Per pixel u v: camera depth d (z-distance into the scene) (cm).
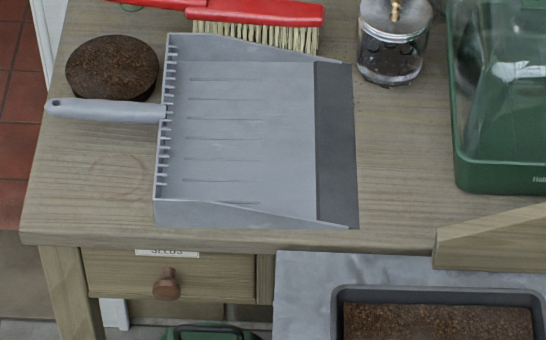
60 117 134.8
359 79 139.1
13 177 241.6
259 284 134.8
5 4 273.5
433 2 145.5
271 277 133.5
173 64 139.8
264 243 124.7
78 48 138.0
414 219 126.3
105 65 136.0
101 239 125.4
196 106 135.7
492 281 121.5
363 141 133.1
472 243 118.4
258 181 128.7
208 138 132.5
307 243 124.5
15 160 244.4
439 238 118.5
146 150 131.9
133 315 219.3
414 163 131.2
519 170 123.8
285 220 124.0
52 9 157.2
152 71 135.6
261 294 136.3
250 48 138.4
